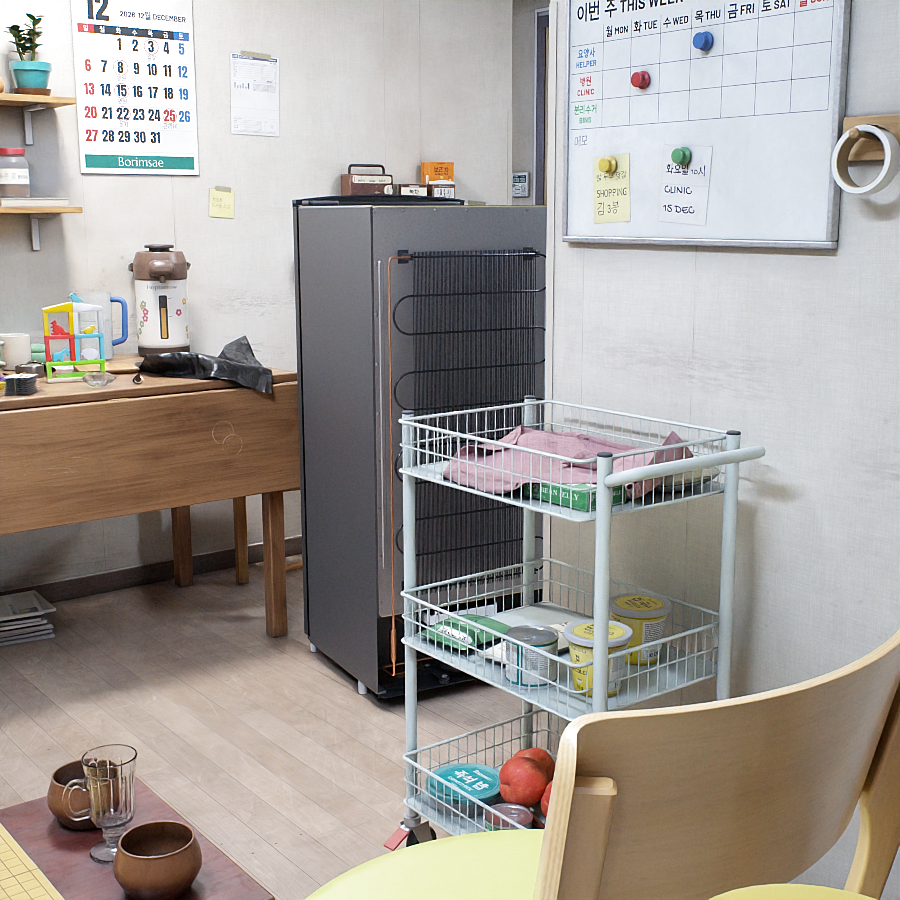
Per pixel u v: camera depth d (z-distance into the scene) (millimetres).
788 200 1785
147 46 3579
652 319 2042
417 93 4187
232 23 3737
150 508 2989
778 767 830
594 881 761
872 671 863
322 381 2959
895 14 1631
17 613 3304
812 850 918
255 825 2327
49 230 3491
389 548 2800
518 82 6391
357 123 4059
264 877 2145
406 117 4174
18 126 3396
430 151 4256
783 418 1854
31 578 3611
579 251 2160
